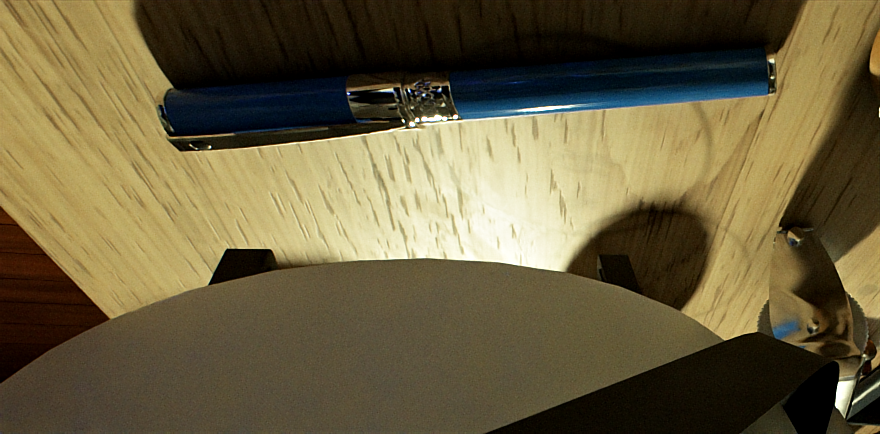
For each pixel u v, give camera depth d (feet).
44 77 0.474
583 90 0.512
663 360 0.189
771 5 0.512
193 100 0.481
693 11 0.506
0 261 3.878
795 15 0.523
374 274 0.180
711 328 0.938
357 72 0.508
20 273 3.987
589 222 0.701
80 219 0.593
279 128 0.495
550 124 0.580
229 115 0.484
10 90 0.479
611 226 0.712
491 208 0.660
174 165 0.557
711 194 0.691
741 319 0.929
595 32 0.509
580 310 0.190
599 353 0.176
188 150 0.492
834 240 0.797
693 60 0.518
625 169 0.641
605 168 0.636
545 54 0.519
